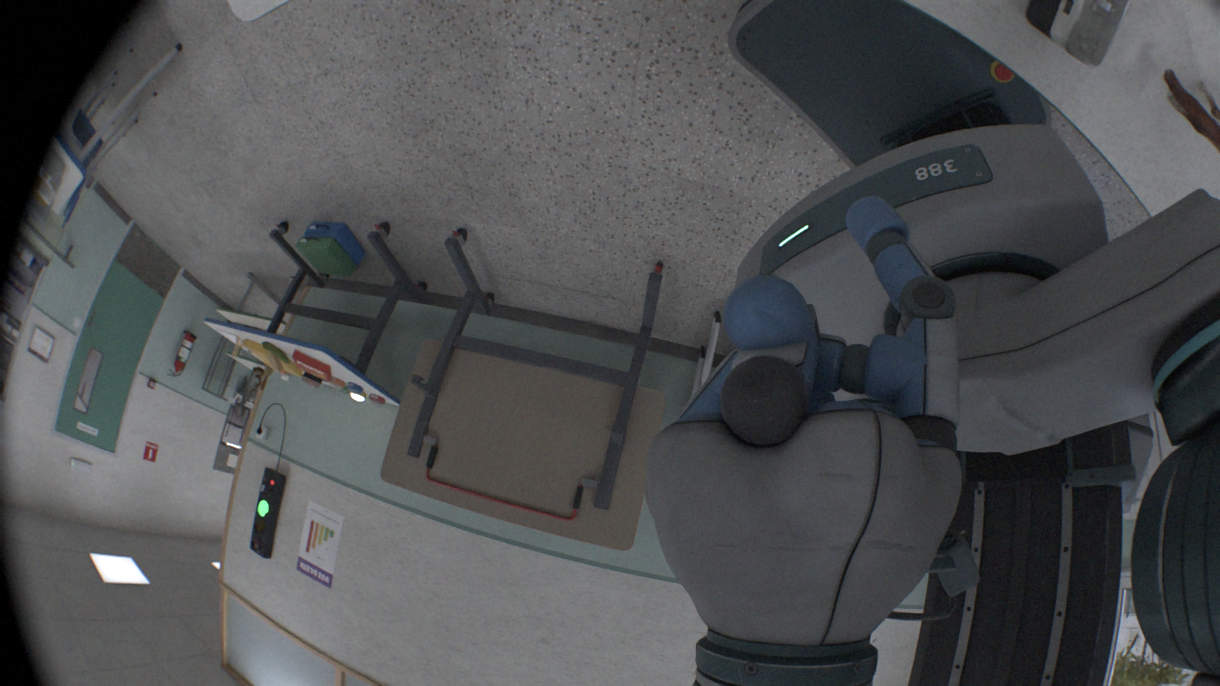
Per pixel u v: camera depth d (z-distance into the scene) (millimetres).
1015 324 158
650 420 1712
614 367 2053
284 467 1571
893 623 1936
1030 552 277
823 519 88
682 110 838
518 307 2035
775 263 266
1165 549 72
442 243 1524
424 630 1549
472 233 1446
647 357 2096
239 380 2933
